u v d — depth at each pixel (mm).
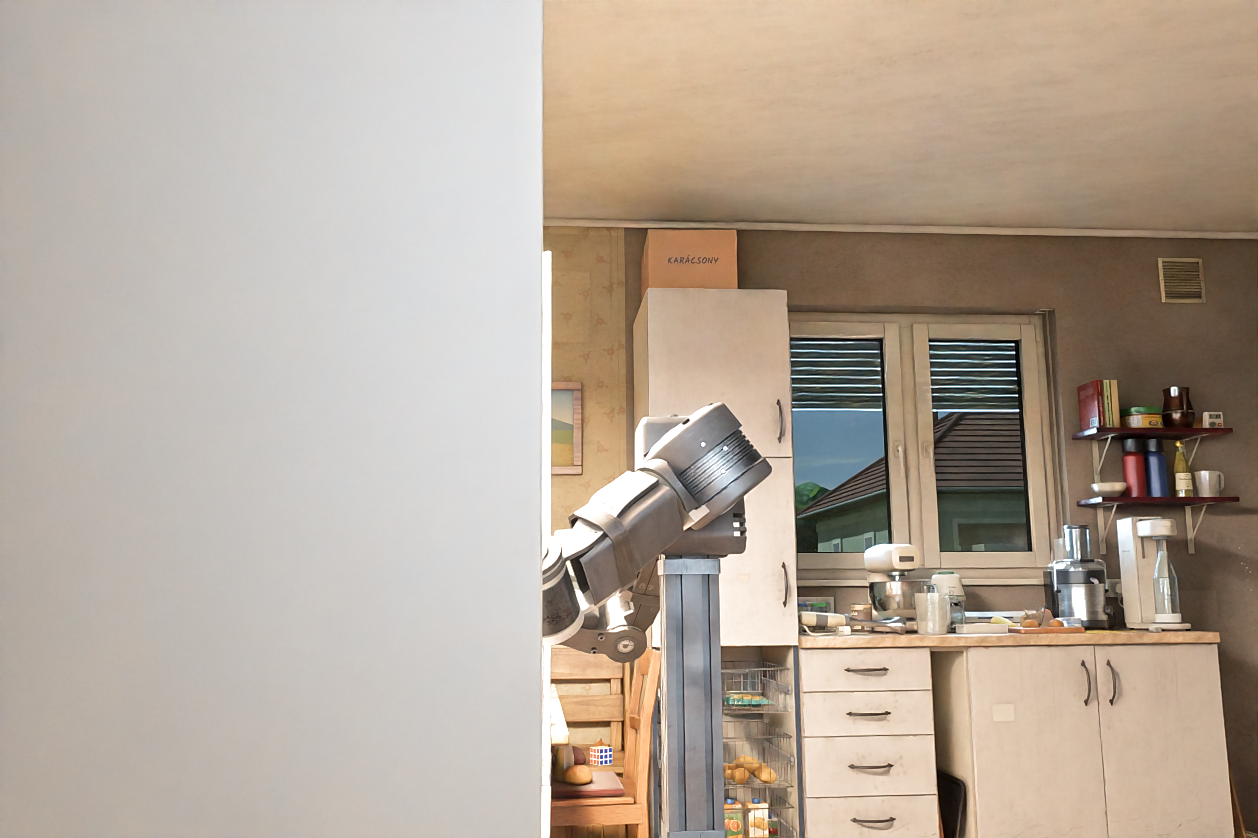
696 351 3943
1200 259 4778
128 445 573
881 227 4653
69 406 574
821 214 4532
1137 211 4532
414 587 571
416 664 565
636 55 3189
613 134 3731
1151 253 4771
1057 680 3857
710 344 3951
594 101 3482
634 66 3255
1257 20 3027
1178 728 3866
